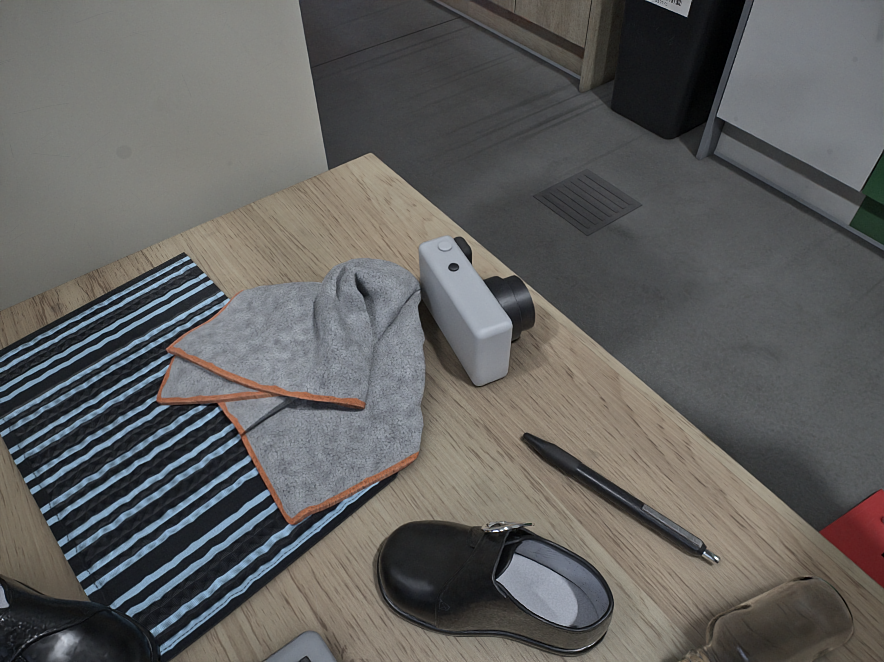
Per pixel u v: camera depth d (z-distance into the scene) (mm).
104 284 564
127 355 506
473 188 1855
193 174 614
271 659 347
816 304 1531
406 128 2072
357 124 2094
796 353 1434
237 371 463
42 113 500
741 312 1519
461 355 483
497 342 447
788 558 392
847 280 1583
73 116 516
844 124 1527
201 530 409
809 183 1741
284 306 492
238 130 614
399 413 449
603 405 470
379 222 612
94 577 390
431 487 429
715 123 1843
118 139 550
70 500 424
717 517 411
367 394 457
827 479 1228
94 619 346
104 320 532
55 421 466
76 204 562
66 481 434
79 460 444
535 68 2323
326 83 2279
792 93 1597
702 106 1986
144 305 542
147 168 582
